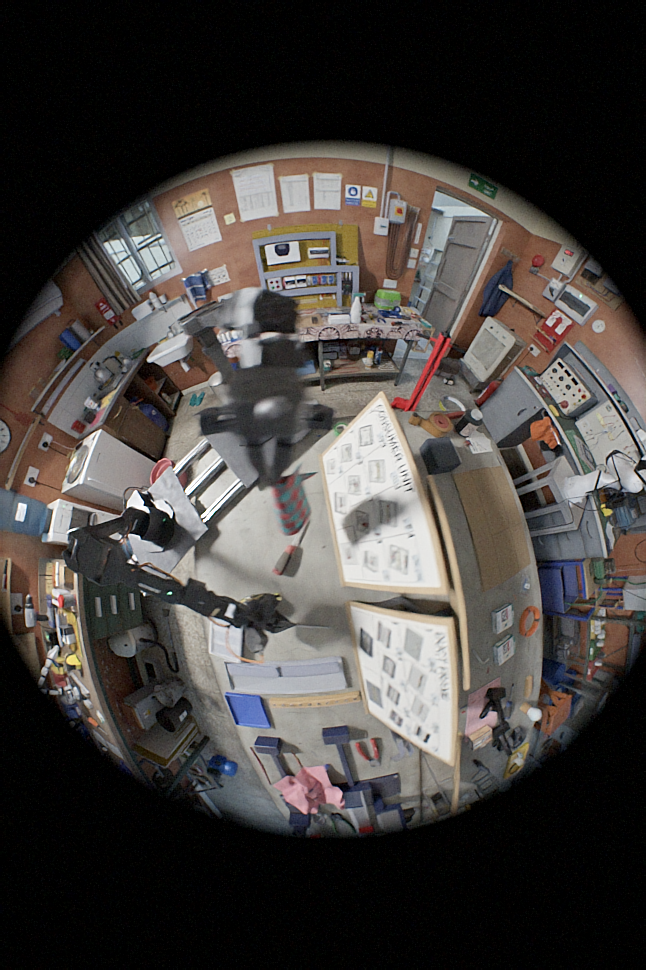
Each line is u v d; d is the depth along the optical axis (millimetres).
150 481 1298
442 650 220
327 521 564
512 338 1035
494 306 1078
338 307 1271
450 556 262
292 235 625
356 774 209
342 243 741
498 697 272
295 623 459
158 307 802
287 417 93
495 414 1377
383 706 296
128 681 591
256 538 546
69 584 389
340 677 392
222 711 782
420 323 1116
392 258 876
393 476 356
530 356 1057
